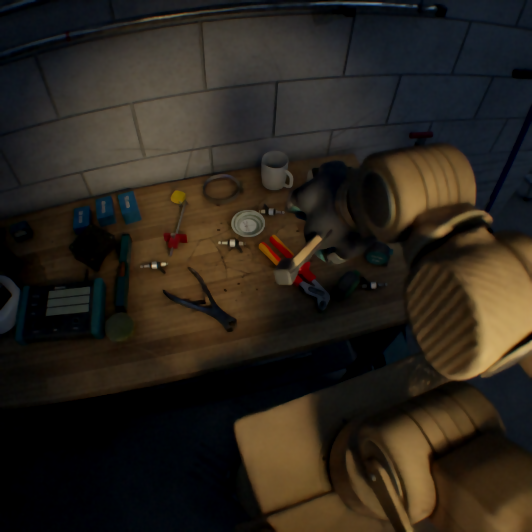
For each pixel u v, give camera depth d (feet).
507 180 5.729
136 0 2.369
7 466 4.786
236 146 3.855
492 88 3.935
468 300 0.651
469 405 1.070
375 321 3.193
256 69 3.162
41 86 2.675
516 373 5.958
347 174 1.096
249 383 5.149
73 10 2.269
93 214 3.678
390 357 5.757
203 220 3.683
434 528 1.484
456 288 0.678
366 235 1.112
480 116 4.309
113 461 5.039
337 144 4.192
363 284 3.341
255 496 1.584
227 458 5.185
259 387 5.126
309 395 1.838
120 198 3.584
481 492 0.763
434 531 1.476
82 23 2.377
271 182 3.816
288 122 3.762
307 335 3.106
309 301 3.271
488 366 0.679
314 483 1.603
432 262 0.735
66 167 3.436
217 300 3.240
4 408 2.663
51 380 2.781
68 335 2.877
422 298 0.799
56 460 4.948
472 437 1.000
